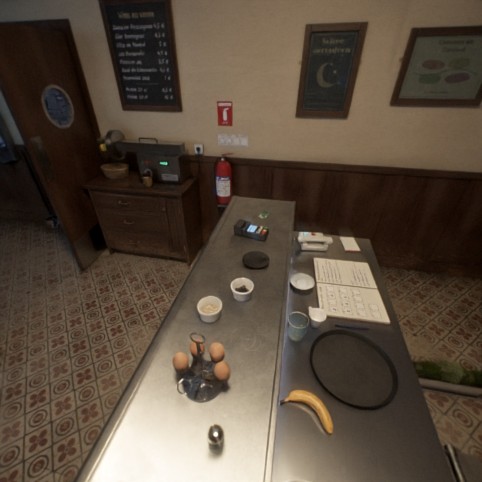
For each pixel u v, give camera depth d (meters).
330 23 1.853
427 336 2.122
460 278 2.684
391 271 2.783
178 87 2.316
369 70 1.970
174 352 0.805
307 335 1.085
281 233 1.359
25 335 2.165
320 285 1.302
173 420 0.651
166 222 2.620
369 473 0.720
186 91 2.340
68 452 1.509
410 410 0.848
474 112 1.966
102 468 0.575
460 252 2.583
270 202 1.662
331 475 0.717
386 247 2.732
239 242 1.295
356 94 2.070
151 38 2.162
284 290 1.014
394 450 0.762
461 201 2.317
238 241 1.302
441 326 2.201
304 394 0.860
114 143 2.522
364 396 0.881
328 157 2.375
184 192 2.437
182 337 0.848
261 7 1.912
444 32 1.747
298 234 1.722
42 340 2.124
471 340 2.088
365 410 0.850
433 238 2.567
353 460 0.743
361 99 2.080
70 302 2.461
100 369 1.918
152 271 2.818
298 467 0.732
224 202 2.672
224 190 2.597
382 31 1.836
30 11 2.270
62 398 1.753
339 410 0.850
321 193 2.573
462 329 2.174
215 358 0.709
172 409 0.672
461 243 2.531
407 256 2.735
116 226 2.804
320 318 1.119
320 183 2.521
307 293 1.282
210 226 3.095
